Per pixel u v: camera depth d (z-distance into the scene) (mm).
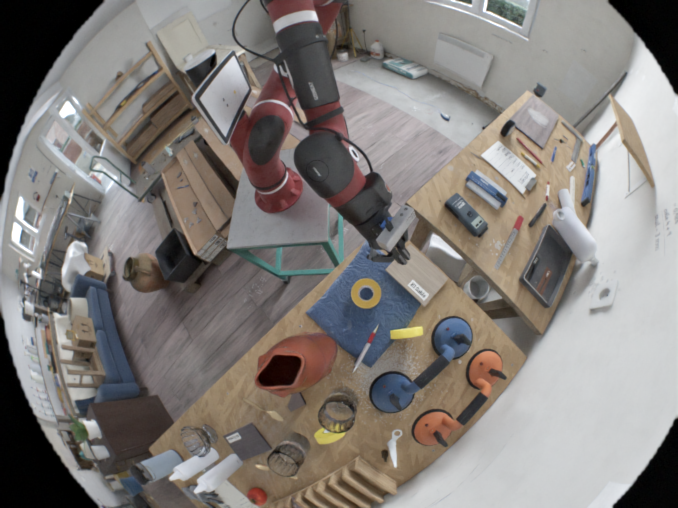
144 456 777
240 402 506
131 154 2026
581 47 523
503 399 442
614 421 99
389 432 466
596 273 403
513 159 661
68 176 1187
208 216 1311
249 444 455
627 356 158
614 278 310
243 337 1373
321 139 323
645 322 145
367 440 462
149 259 1267
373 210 402
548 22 586
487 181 627
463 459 355
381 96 2014
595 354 253
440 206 621
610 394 149
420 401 488
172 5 797
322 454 453
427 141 1765
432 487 327
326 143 324
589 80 725
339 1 288
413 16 1526
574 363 302
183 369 1306
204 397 508
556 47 757
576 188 620
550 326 491
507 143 692
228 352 1344
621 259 306
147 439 755
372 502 389
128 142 2032
